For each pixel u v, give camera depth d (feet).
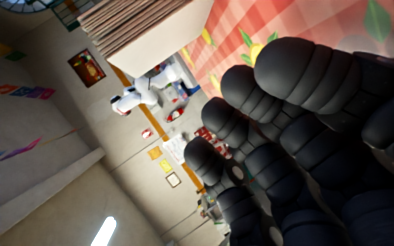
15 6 11.684
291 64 0.164
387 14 0.235
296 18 0.348
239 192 0.349
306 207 0.271
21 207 6.827
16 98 10.923
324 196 0.236
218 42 0.733
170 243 15.774
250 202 0.343
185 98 6.245
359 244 0.183
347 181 0.212
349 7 0.264
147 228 14.854
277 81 0.175
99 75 13.867
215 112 0.336
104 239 9.913
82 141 14.117
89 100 14.040
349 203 0.202
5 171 7.909
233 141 0.343
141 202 15.388
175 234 16.030
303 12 0.328
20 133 9.668
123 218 12.888
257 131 0.325
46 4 12.281
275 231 0.327
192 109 14.869
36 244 7.289
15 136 9.313
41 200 7.609
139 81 5.320
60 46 13.418
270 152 0.315
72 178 9.800
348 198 0.213
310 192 0.272
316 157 0.230
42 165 9.630
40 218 7.968
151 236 14.668
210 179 0.369
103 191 12.726
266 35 0.451
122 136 14.599
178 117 14.835
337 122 0.173
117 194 14.000
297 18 0.346
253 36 0.501
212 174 0.365
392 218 0.169
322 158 0.226
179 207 15.771
